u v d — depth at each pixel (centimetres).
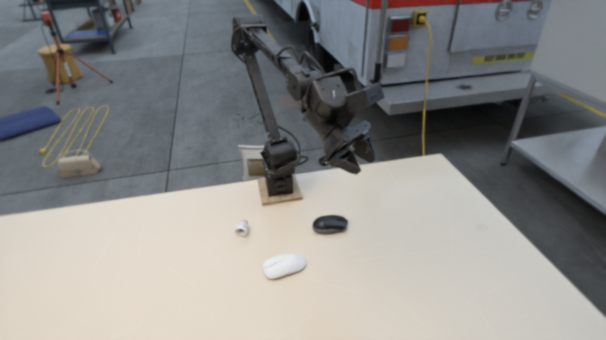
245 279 90.9
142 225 107.9
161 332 79.0
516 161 278.3
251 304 84.8
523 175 262.6
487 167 271.9
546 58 219.9
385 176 127.6
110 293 87.6
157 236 103.9
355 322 80.7
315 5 364.1
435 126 328.2
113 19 582.8
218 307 84.2
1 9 881.7
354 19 265.7
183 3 890.7
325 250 98.8
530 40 282.1
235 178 263.7
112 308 84.1
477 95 262.7
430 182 124.3
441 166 132.4
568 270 189.6
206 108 366.5
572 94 208.9
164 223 108.5
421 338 77.2
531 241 207.6
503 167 271.6
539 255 96.1
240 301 85.6
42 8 876.9
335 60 388.9
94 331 79.2
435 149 294.5
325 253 97.9
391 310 83.1
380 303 84.7
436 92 263.3
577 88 202.9
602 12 182.8
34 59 519.1
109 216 111.4
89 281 90.7
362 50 260.0
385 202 115.6
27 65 496.0
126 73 459.8
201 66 478.3
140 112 360.7
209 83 425.4
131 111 363.0
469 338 77.0
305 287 88.7
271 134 108.8
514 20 268.5
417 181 124.9
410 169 131.1
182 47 556.8
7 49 568.2
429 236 102.7
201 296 86.8
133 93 403.0
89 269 93.9
